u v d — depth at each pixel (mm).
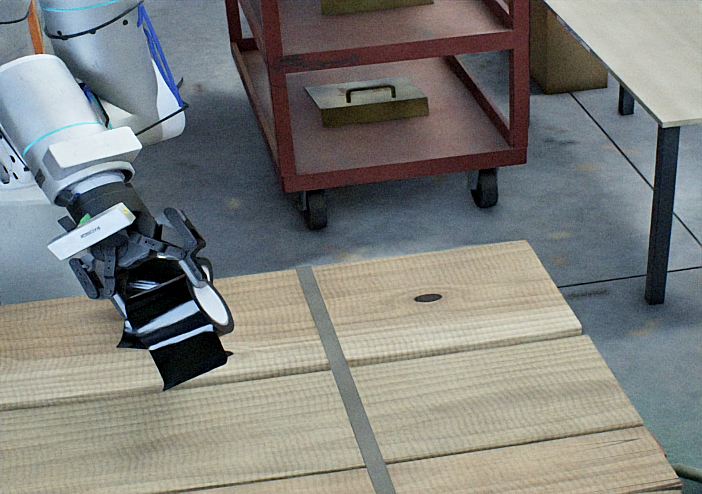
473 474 1429
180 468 1465
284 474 1449
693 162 3294
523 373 1580
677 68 2684
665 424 2434
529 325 1665
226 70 3933
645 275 2877
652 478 1403
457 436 1487
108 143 1531
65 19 1604
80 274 1540
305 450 1481
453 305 1714
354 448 1479
